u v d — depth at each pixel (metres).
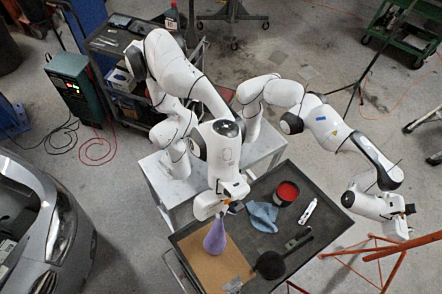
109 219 2.013
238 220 1.093
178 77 0.634
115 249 1.901
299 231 1.070
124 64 1.976
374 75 2.791
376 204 0.854
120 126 2.460
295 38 3.106
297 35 3.134
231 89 2.571
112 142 2.370
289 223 1.086
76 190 2.135
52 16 3.342
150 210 2.048
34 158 2.288
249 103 1.176
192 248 1.034
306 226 1.080
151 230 1.970
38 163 2.262
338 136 0.853
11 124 2.397
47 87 2.716
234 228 1.076
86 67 1.935
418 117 2.504
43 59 2.933
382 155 0.807
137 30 1.724
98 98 2.185
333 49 3.005
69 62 1.937
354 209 0.863
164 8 3.424
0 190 1.378
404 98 2.626
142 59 0.717
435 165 2.218
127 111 2.254
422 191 2.122
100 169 2.231
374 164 0.805
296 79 2.764
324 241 1.049
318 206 1.123
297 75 2.794
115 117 2.280
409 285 1.778
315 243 1.045
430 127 2.444
